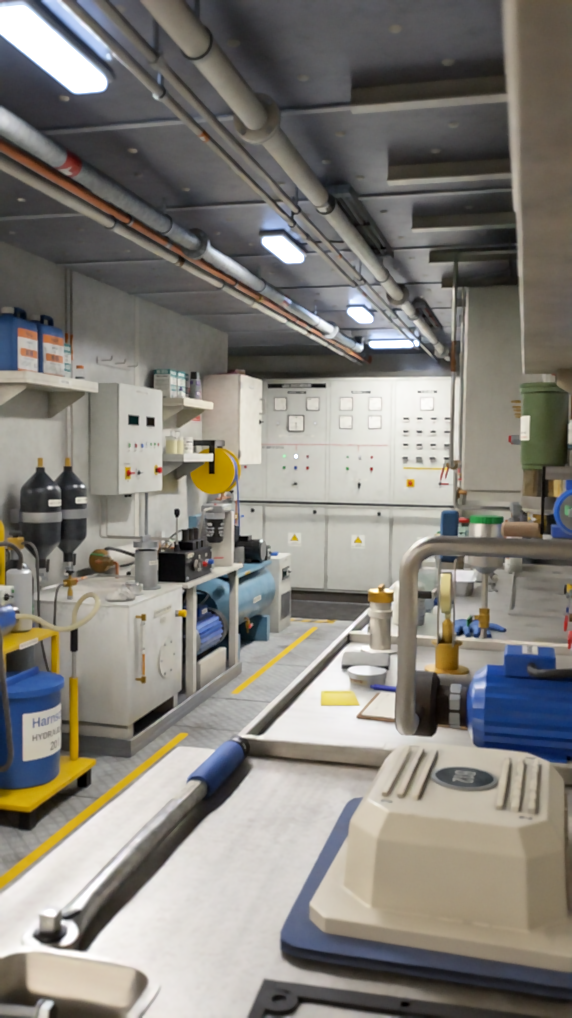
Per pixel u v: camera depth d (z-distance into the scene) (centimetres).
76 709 340.1
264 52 197.3
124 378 497.3
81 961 59.9
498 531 210.4
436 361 748.3
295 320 525.7
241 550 563.6
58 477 408.1
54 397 416.9
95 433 457.9
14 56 200.8
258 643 597.7
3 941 67.3
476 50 195.1
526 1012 59.4
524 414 231.5
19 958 60.7
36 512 380.8
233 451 613.3
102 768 358.9
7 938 67.7
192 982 62.4
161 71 183.9
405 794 72.5
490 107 227.0
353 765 106.2
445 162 270.1
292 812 92.1
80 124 242.2
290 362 807.8
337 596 767.9
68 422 438.0
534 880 65.4
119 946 66.8
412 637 112.4
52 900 73.5
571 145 25.4
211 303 530.9
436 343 617.1
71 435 436.4
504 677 121.2
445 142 252.8
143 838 79.9
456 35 188.3
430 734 124.2
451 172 269.7
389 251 377.6
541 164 27.1
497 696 119.5
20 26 177.1
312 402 759.5
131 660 374.8
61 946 63.5
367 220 336.2
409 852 67.5
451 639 185.8
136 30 170.1
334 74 208.3
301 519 767.1
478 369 358.2
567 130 24.2
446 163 269.9
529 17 18.0
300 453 765.3
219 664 493.9
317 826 88.7
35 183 260.5
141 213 289.2
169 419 561.5
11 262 386.2
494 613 255.7
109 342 478.4
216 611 502.0
